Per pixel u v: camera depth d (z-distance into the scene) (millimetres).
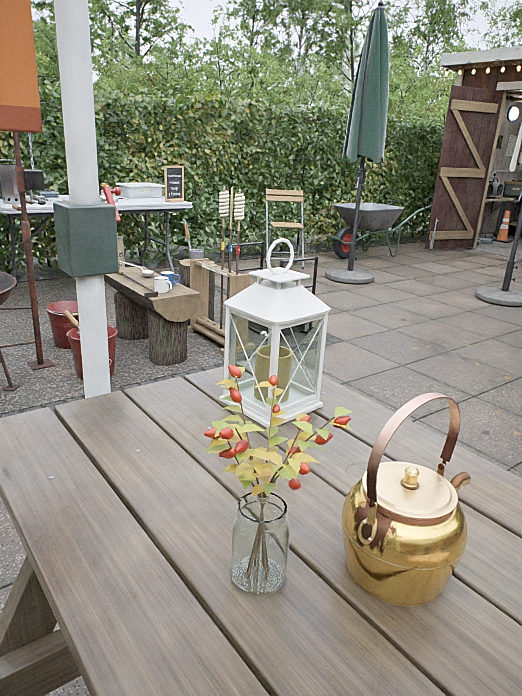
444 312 4436
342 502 799
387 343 3656
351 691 522
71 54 1148
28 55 1127
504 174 8339
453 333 3930
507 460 2327
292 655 555
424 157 7975
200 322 3621
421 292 5029
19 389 2731
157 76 18245
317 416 1051
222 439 541
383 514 604
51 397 2667
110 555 675
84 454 885
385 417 1059
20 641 912
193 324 3657
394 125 6886
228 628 583
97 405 1046
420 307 4542
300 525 746
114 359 2930
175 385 1150
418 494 616
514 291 4890
